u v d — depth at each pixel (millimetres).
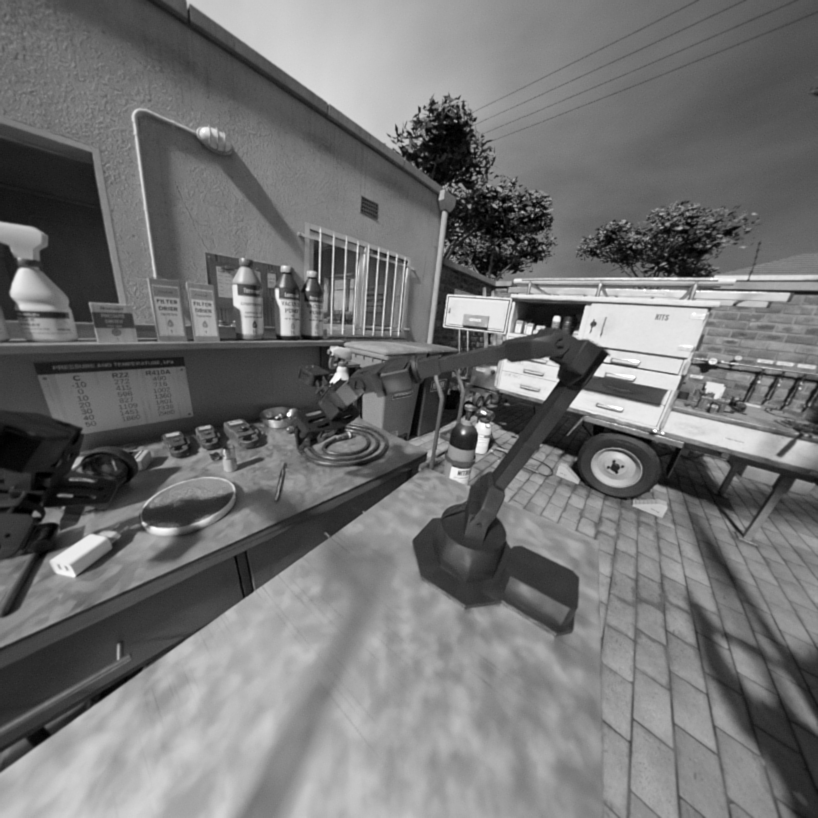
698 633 1070
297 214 2032
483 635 359
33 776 199
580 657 336
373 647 335
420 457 805
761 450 1434
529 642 353
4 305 2654
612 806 622
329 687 289
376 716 268
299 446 515
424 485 719
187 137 1441
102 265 3431
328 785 219
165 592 383
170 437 691
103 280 3482
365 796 215
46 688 301
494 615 389
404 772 231
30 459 217
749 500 2170
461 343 4452
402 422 2640
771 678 910
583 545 540
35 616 284
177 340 671
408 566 466
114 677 357
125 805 194
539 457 2715
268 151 1755
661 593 1258
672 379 1561
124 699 255
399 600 402
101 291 3499
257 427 879
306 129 1879
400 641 345
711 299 1916
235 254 1813
